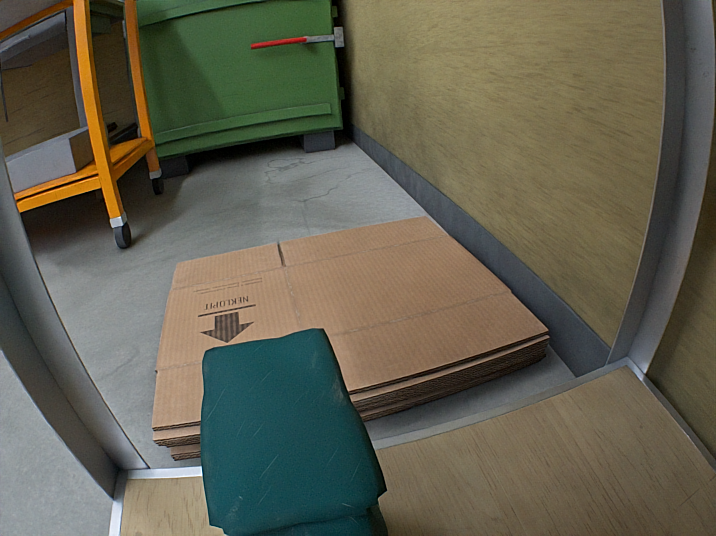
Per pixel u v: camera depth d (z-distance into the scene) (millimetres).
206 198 1236
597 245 415
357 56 1372
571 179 442
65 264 924
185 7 1173
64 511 327
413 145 1001
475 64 603
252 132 1484
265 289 627
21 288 188
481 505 239
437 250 692
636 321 318
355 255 698
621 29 281
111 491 251
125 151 1037
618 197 364
